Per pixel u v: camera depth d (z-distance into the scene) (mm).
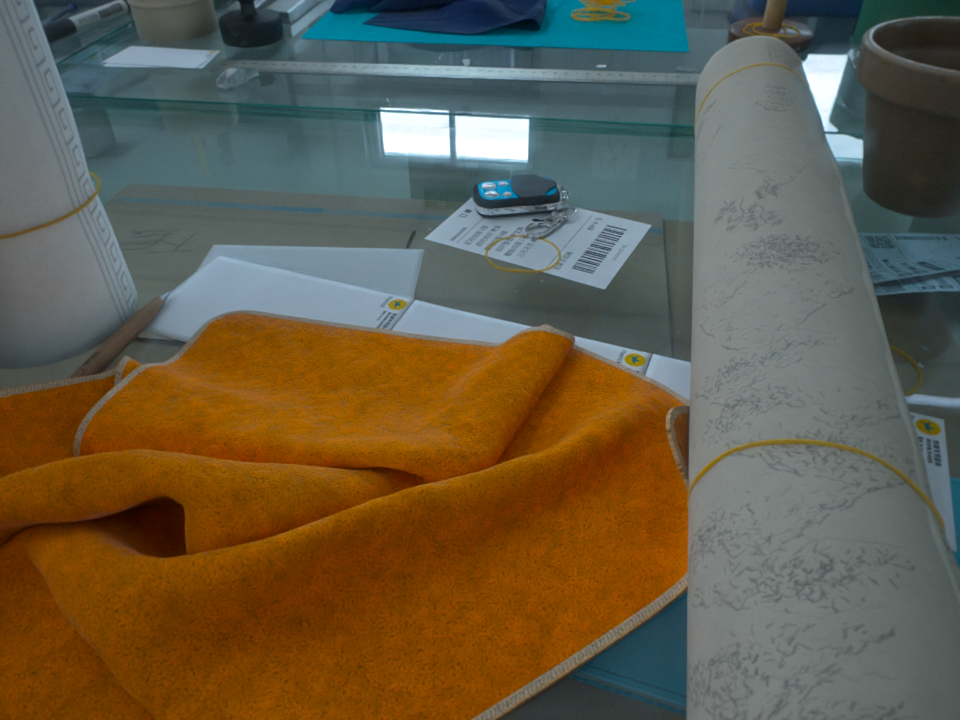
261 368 379
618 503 309
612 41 768
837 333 276
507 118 629
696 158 470
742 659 194
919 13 680
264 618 255
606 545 294
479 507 289
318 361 382
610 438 321
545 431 341
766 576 206
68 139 358
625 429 328
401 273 447
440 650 261
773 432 245
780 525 216
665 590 277
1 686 250
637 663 311
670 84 673
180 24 790
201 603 242
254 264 457
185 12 786
